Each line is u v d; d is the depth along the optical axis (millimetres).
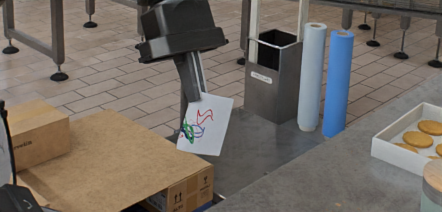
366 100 3291
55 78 3329
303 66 2803
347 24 3850
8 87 3215
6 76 3355
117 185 1878
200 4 769
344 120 2762
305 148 2561
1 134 913
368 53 4037
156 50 711
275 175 932
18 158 1913
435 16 3326
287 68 2872
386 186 918
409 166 962
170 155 2070
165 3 739
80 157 2027
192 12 756
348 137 1065
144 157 2049
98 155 2046
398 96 3367
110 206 1771
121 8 4767
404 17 3914
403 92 3425
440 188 723
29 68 3484
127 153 2069
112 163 2001
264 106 2932
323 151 1012
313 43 2746
